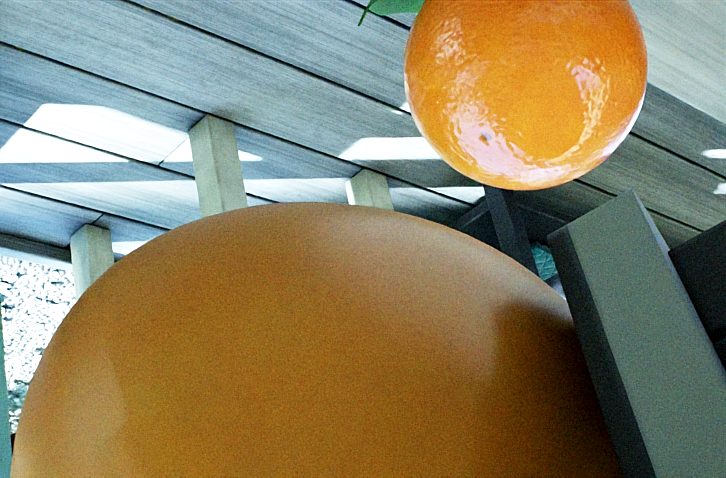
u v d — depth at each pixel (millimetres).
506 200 1937
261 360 74
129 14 1574
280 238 83
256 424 71
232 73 1724
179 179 1924
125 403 75
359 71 1781
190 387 73
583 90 350
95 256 1951
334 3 1640
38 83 1653
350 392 72
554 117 352
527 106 350
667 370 65
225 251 82
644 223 78
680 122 2086
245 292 78
